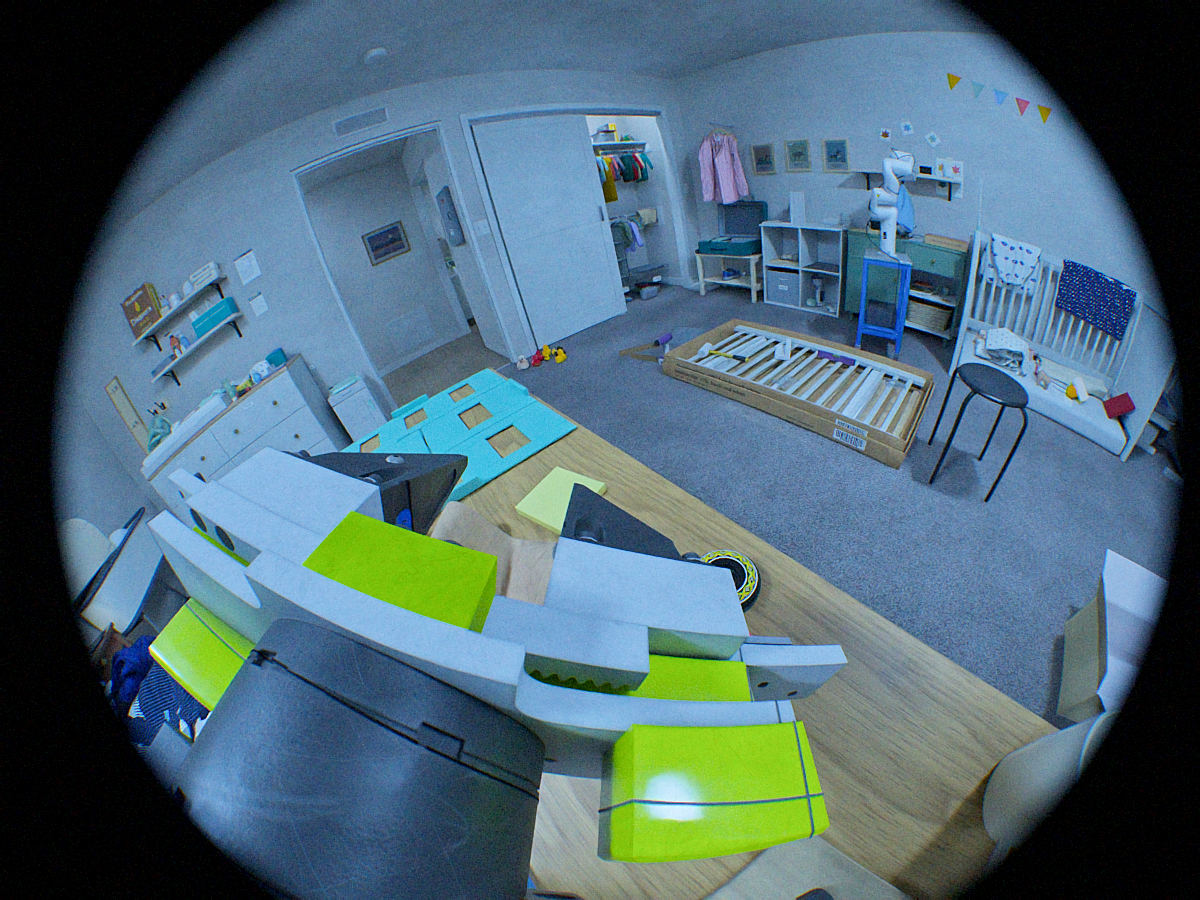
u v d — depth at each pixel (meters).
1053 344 1.191
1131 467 0.600
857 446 1.316
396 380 3.410
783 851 0.105
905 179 1.414
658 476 0.397
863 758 0.141
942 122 1.094
